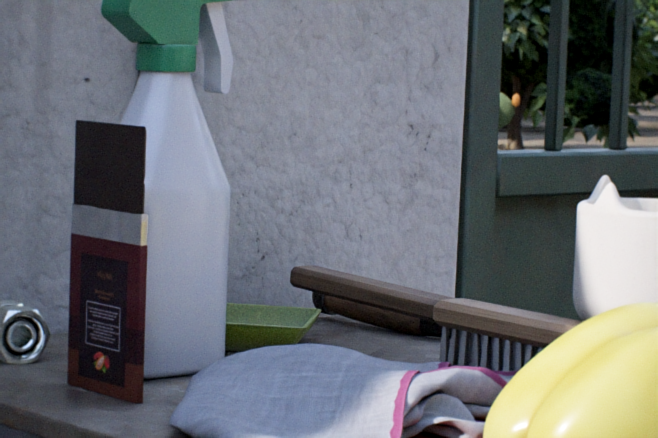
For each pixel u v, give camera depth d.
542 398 0.743
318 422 0.901
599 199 1.058
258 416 0.907
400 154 1.446
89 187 0.998
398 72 1.435
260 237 1.348
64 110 1.276
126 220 0.974
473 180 1.572
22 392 0.991
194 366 1.061
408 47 1.440
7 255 1.253
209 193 1.057
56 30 1.264
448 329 1.137
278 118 1.349
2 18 1.231
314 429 0.893
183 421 0.891
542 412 0.729
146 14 1.028
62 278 1.288
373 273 1.438
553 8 1.663
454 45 1.479
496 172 1.597
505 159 1.600
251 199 1.338
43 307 1.279
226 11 1.302
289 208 1.366
